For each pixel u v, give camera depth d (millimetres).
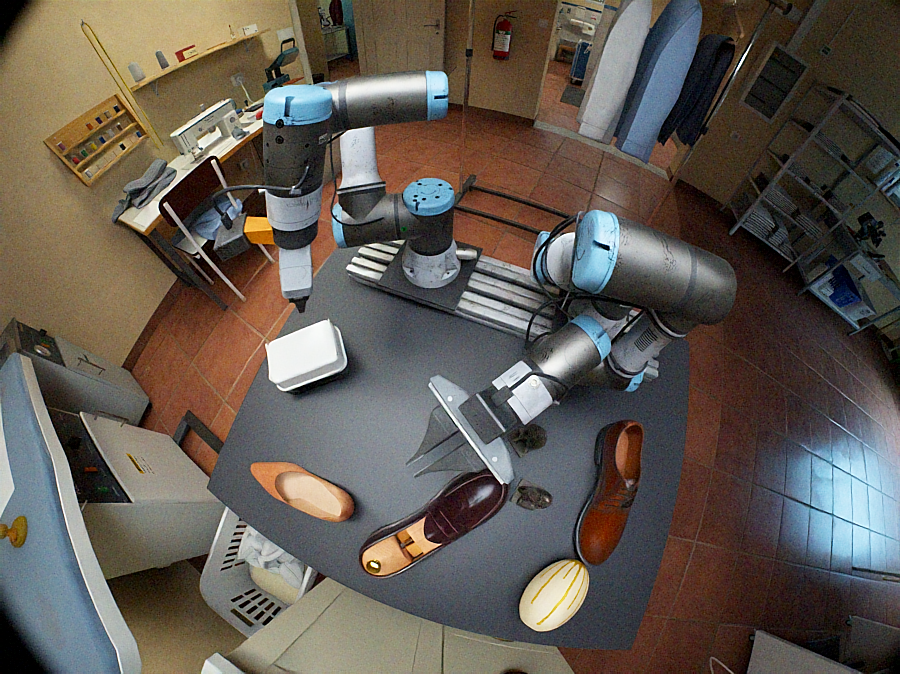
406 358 596
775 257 2121
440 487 482
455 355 606
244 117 1201
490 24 1722
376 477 480
